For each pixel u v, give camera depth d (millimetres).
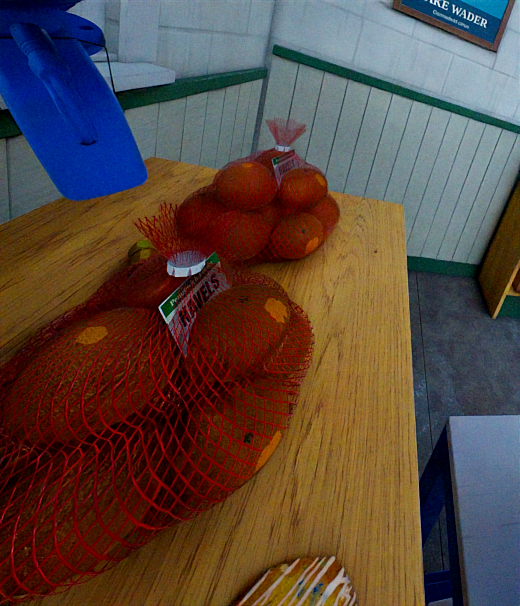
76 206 428
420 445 955
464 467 397
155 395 209
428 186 1557
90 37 198
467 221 1696
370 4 1219
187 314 217
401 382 360
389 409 329
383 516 253
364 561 228
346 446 287
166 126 709
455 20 1314
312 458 271
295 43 1197
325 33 1212
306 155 1354
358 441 294
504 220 1728
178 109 735
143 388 187
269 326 245
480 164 1593
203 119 853
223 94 923
